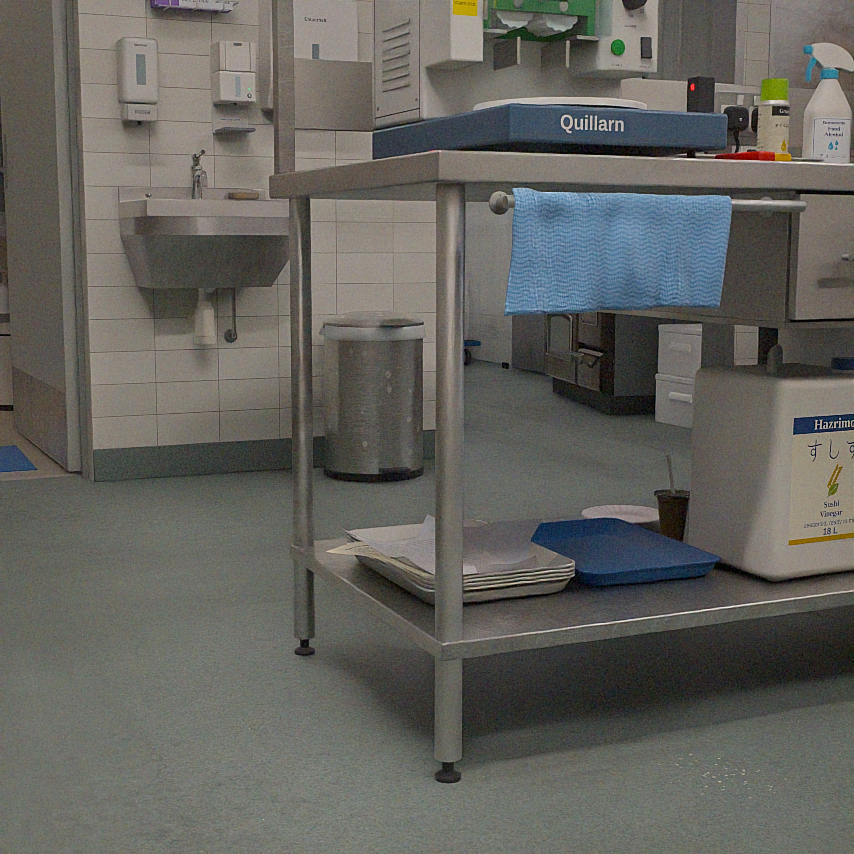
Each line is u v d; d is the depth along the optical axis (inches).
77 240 160.48
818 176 74.91
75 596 109.41
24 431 195.39
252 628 100.47
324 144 167.84
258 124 164.09
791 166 74.07
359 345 159.59
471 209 330.62
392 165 70.85
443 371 68.72
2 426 209.74
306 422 91.62
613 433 203.60
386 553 82.46
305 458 91.93
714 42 195.10
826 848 64.18
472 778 72.46
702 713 82.55
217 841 64.78
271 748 76.68
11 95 188.28
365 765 74.22
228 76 157.61
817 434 82.46
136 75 153.73
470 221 331.51
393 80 84.68
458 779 72.00
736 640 97.72
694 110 76.24
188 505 147.27
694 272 69.34
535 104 71.28
